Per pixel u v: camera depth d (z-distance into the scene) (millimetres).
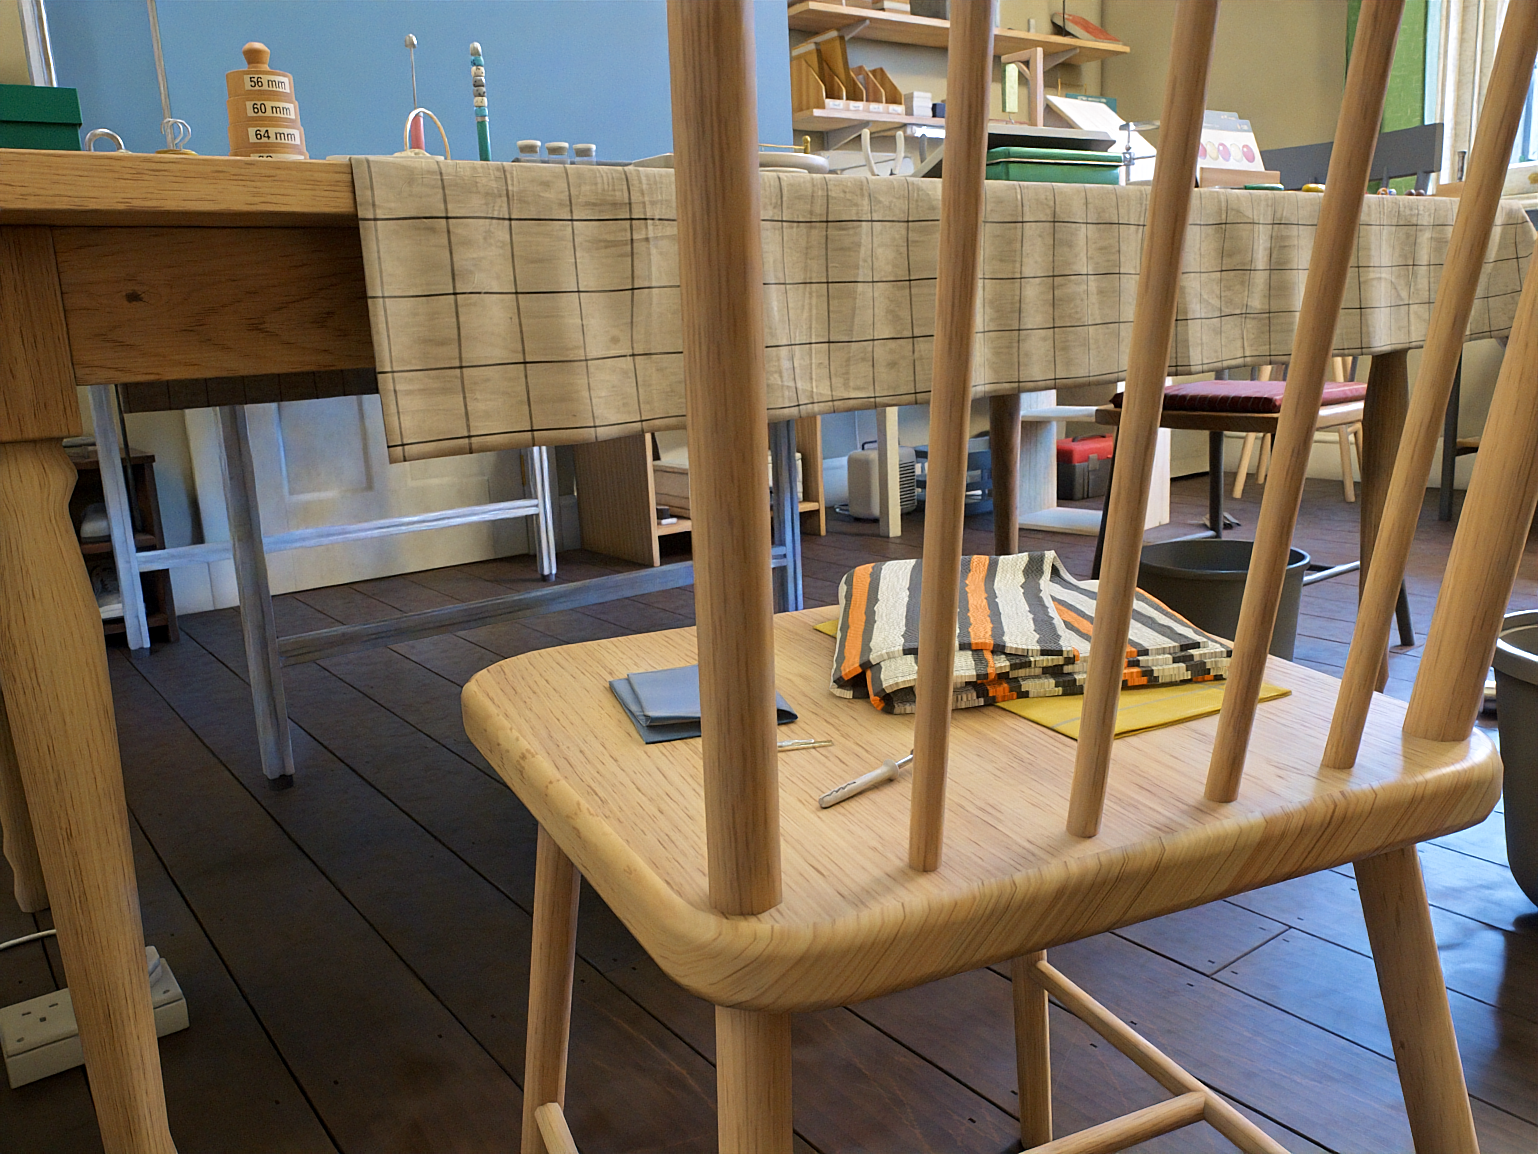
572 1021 1149
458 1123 1009
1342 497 3835
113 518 2516
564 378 832
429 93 1759
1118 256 1167
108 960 796
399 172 753
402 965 1266
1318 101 4056
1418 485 443
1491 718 1827
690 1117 1002
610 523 3436
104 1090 814
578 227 830
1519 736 1188
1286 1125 956
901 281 1018
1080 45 4269
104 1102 816
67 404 731
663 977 1219
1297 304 1353
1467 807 484
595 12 1901
